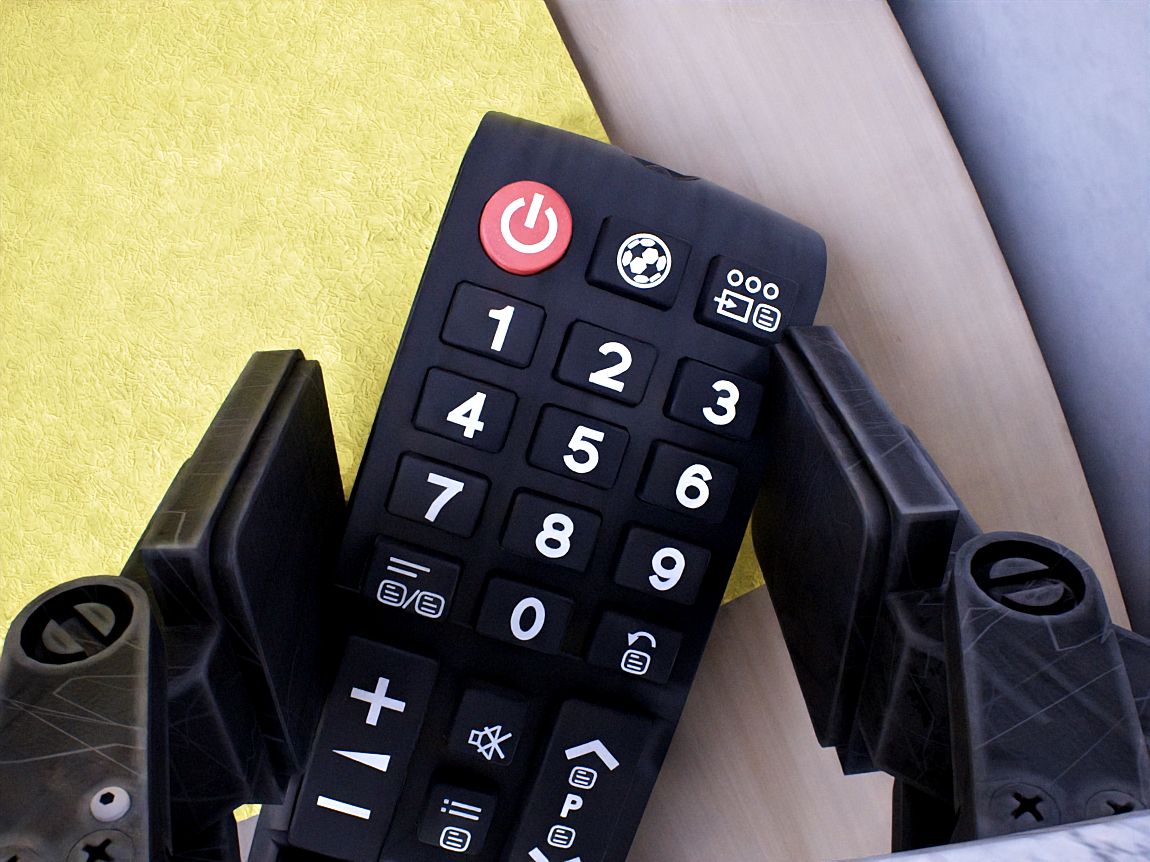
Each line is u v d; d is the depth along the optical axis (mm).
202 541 69
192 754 68
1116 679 56
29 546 114
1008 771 50
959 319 133
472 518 97
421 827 98
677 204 102
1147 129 131
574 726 100
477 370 99
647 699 104
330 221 118
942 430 133
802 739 131
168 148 115
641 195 101
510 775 103
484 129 100
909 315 132
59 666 59
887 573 73
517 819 102
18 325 113
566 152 101
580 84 122
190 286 116
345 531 98
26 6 112
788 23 129
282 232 117
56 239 114
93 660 60
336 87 118
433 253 98
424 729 101
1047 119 154
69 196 114
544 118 121
